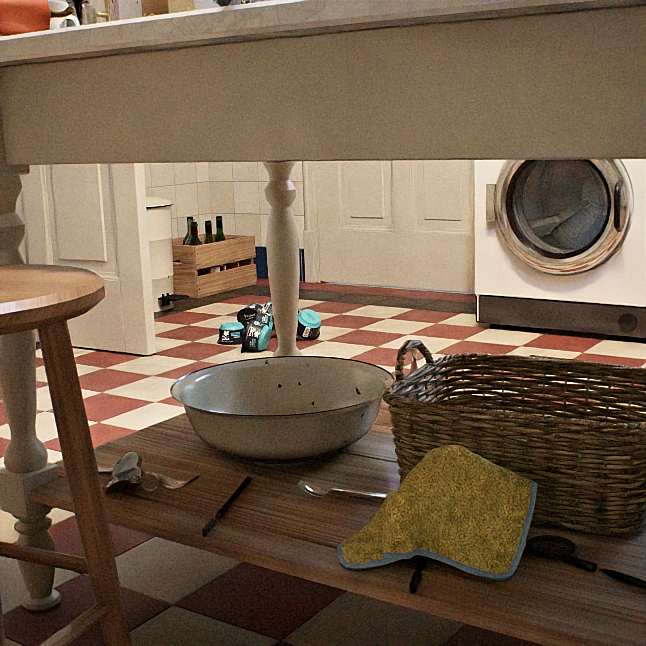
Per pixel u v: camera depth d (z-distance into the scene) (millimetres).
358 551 1114
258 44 1033
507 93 888
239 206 4513
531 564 1096
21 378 1367
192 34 1001
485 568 1069
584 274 3033
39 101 1242
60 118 1226
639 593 1018
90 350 3161
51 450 2174
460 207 3894
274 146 1046
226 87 1068
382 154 973
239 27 966
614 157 844
